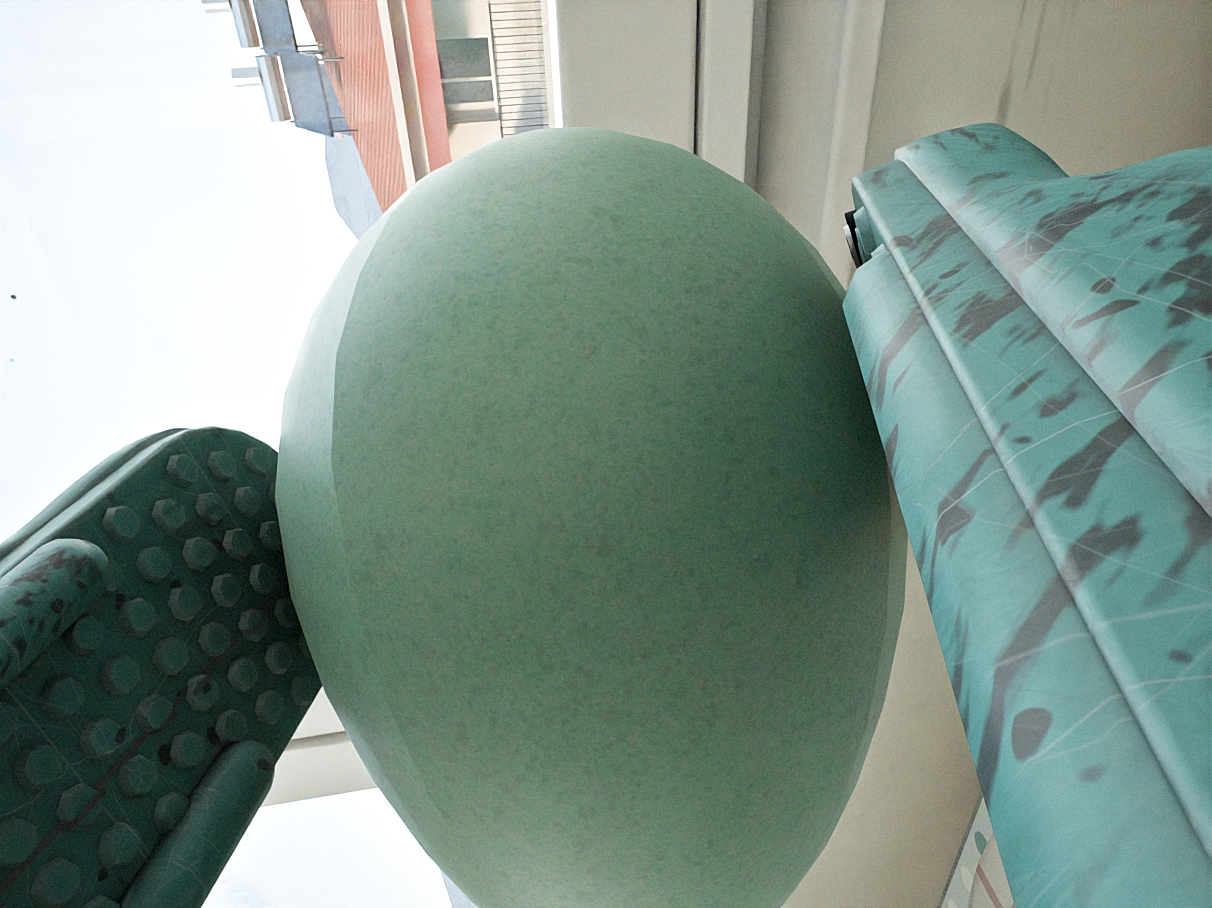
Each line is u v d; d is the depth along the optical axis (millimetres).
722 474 55
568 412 54
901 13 310
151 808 61
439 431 55
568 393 54
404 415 57
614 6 289
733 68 304
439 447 55
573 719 55
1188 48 338
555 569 53
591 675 54
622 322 56
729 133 317
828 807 65
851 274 367
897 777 601
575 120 308
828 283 68
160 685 65
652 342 56
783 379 58
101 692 60
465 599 55
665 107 311
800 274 64
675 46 300
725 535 55
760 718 57
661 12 293
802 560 57
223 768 66
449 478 55
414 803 63
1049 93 337
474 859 62
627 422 54
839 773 64
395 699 59
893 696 545
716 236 62
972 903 521
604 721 55
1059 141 350
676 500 54
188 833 61
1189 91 348
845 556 60
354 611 59
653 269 58
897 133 335
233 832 64
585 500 53
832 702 61
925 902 722
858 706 64
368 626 59
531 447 54
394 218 67
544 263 58
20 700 55
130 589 65
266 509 81
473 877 64
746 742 57
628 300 56
